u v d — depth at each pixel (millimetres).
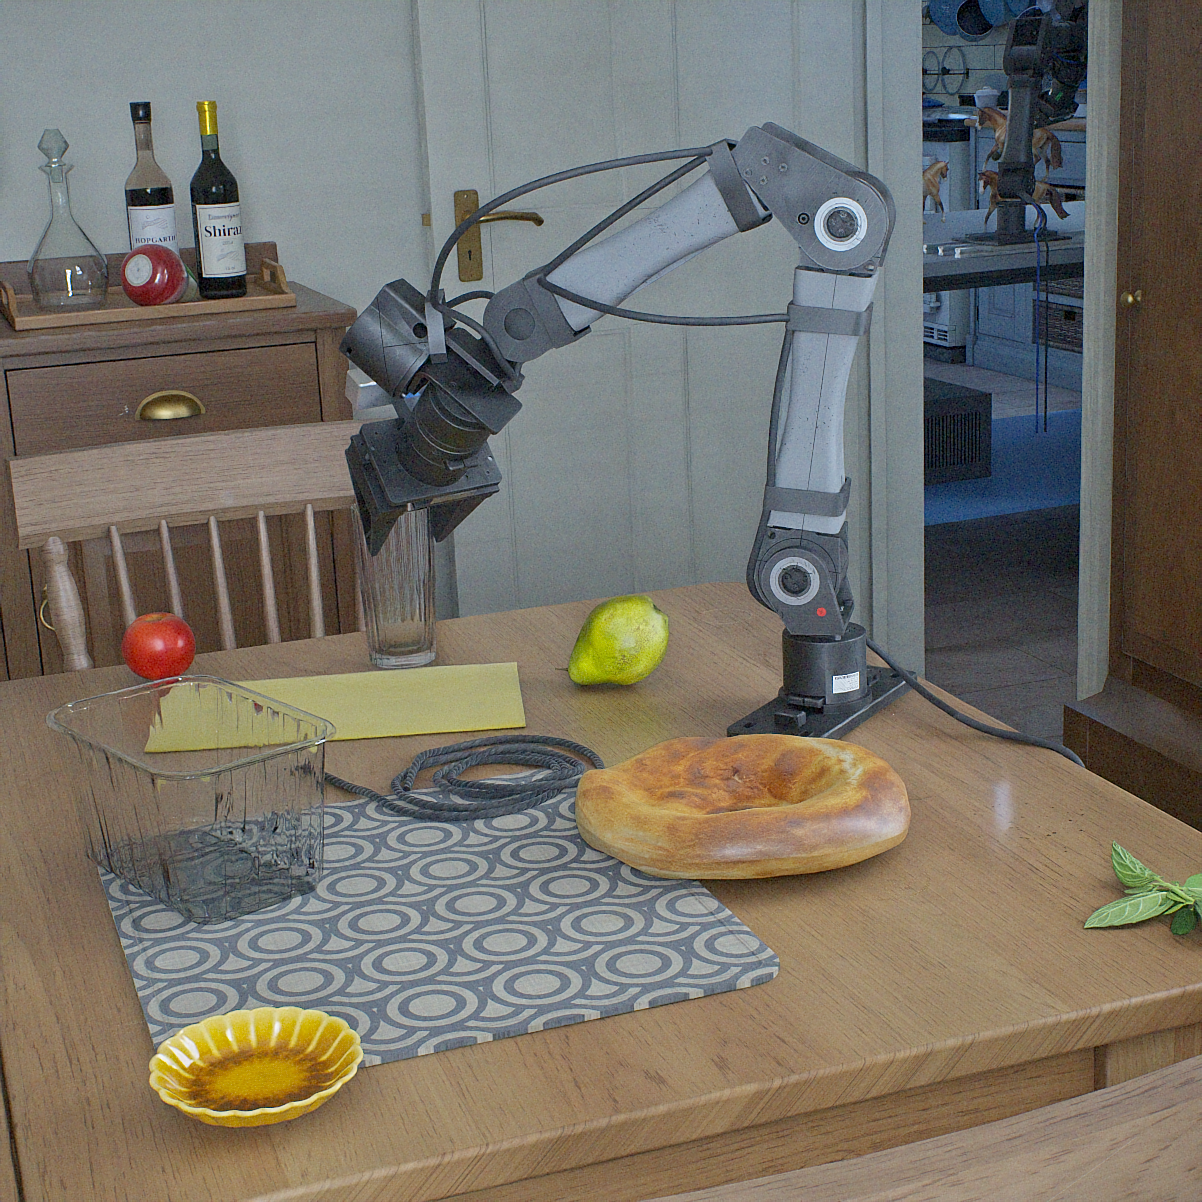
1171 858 1261
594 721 1571
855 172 1465
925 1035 1053
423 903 1237
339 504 2100
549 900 1233
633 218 3466
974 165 7696
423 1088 1024
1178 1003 1091
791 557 1498
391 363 1538
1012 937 1162
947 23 8641
